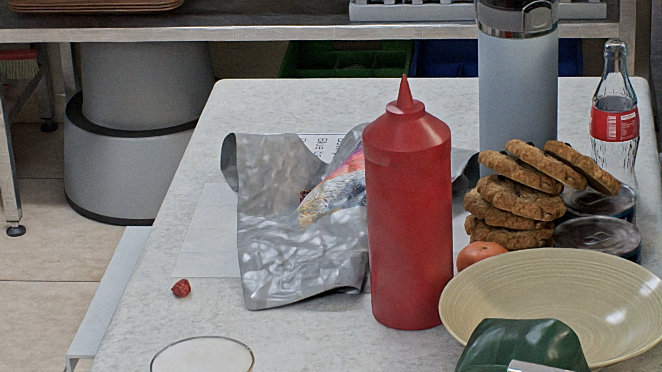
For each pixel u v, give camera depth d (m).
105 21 3.446
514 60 1.683
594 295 1.585
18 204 3.629
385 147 1.502
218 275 1.693
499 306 1.580
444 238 1.552
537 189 1.658
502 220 1.664
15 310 3.365
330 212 1.732
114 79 3.589
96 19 3.459
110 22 3.440
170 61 3.581
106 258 3.538
